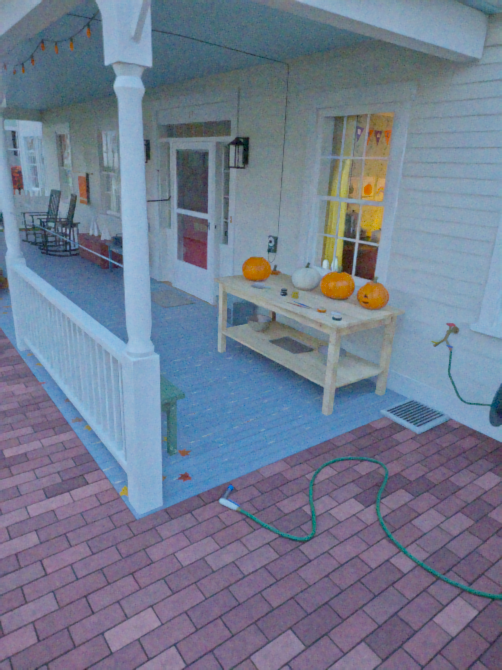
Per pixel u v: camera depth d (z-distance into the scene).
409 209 3.706
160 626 1.943
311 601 2.082
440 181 3.465
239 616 1.996
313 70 4.251
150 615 1.983
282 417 3.592
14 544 2.310
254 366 4.482
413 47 2.869
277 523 2.526
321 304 3.837
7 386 3.865
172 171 6.620
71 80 6.413
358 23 2.452
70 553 2.271
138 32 1.791
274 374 4.330
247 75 4.978
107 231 8.216
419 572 2.263
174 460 3.011
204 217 6.160
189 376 4.204
